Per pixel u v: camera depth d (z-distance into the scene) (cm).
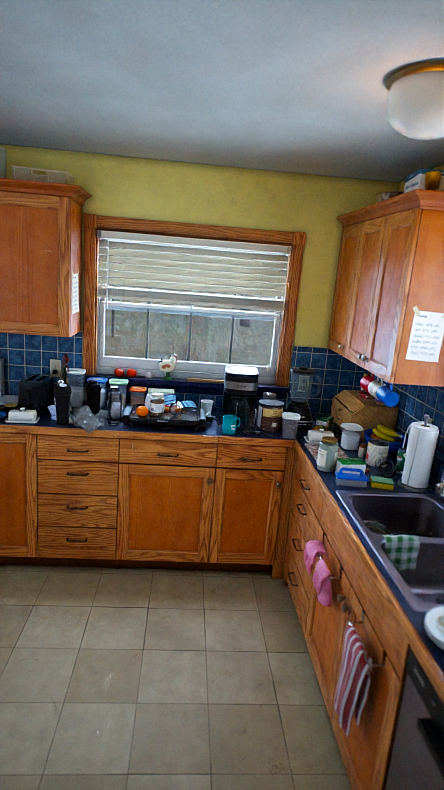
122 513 287.7
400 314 221.3
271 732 204.1
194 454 281.8
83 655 235.9
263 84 167.8
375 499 218.7
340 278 315.2
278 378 335.1
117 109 207.7
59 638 245.3
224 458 283.5
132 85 178.5
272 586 299.1
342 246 312.2
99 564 304.2
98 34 140.9
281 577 306.9
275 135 227.2
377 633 158.9
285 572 291.8
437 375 228.9
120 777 181.8
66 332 288.6
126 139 256.2
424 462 222.6
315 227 314.0
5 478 279.2
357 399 299.5
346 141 228.1
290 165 285.7
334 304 321.5
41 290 283.0
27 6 128.7
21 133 262.0
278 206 309.6
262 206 309.0
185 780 182.5
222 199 306.6
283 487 292.4
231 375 289.7
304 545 253.1
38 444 274.7
